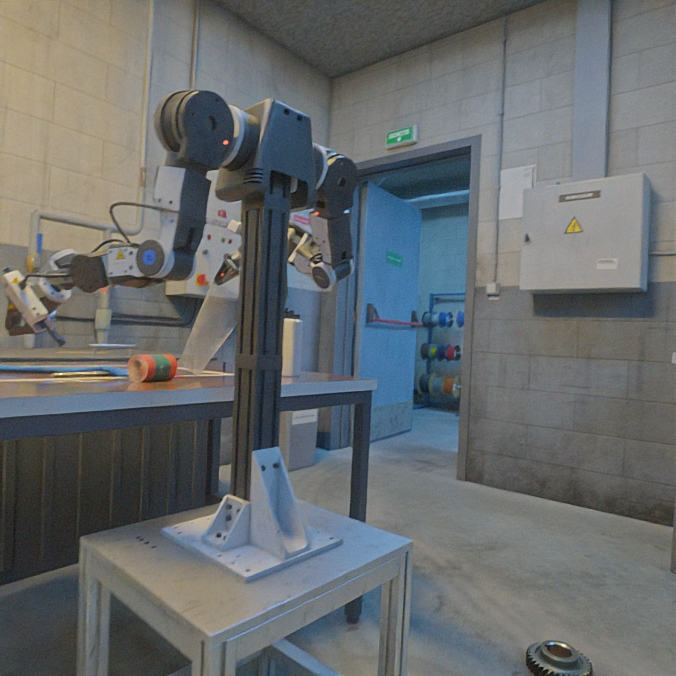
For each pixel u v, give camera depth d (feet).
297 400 4.159
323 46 11.301
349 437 14.266
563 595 5.594
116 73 8.479
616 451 8.474
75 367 4.540
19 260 7.462
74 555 5.786
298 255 3.815
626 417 8.394
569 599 5.507
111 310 8.592
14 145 7.340
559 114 9.210
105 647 2.891
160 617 2.282
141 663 4.115
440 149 10.715
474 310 10.177
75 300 8.120
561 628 4.920
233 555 2.680
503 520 7.979
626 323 8.434
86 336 8.279
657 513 8.061
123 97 8.595
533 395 9.386
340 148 12.529
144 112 8.153
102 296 7.754
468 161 18.063
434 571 6.082
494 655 4.447
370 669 4.190
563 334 9.076
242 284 2.957
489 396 9.927
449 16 10.021
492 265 9.961
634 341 8.351
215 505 3.548
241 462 2.915
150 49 8.165
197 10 9.535
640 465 8.240
